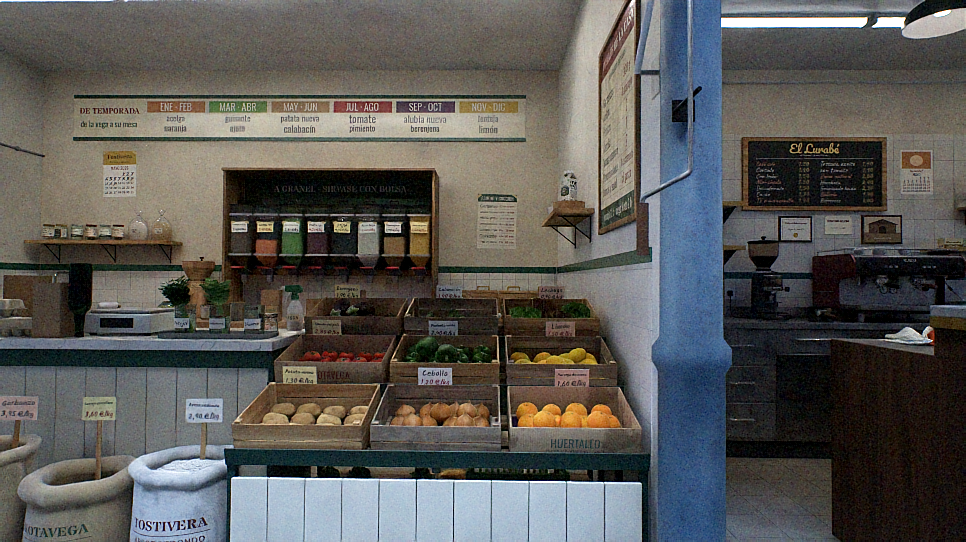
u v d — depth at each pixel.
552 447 1.690
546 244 4.264
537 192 4.274
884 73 4.243
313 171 3.988
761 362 3.629
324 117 4.307
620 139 2.189
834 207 4.188
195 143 4.335
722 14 3.388
